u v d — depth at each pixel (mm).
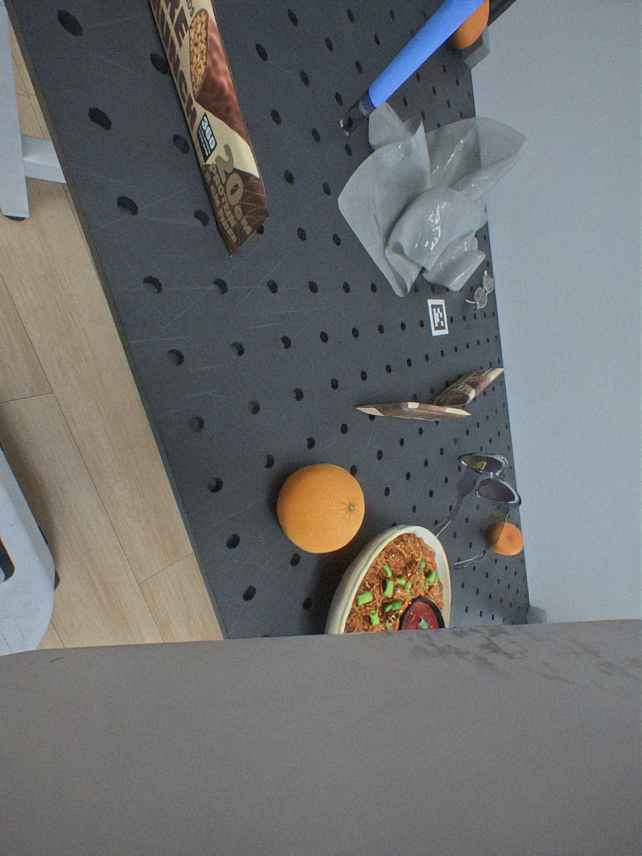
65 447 780
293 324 295
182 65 203
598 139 496
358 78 362
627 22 444
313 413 311
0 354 705
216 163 215
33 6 173
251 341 264
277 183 284
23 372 730
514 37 529
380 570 297
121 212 201
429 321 469
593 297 554
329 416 326
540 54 514
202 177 237
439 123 497
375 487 377
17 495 514
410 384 432
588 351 580
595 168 507
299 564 297
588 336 574
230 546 256
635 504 597
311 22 313
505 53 543
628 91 461
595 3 459
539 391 655
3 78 438
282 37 289
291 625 290
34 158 582
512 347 667
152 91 214
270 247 278
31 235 741
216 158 214
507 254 625
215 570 241
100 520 828
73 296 794
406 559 316
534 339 635
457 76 543
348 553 344
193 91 204
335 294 333
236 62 257
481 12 474
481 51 547
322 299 320
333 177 333
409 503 428
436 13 254
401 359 418
